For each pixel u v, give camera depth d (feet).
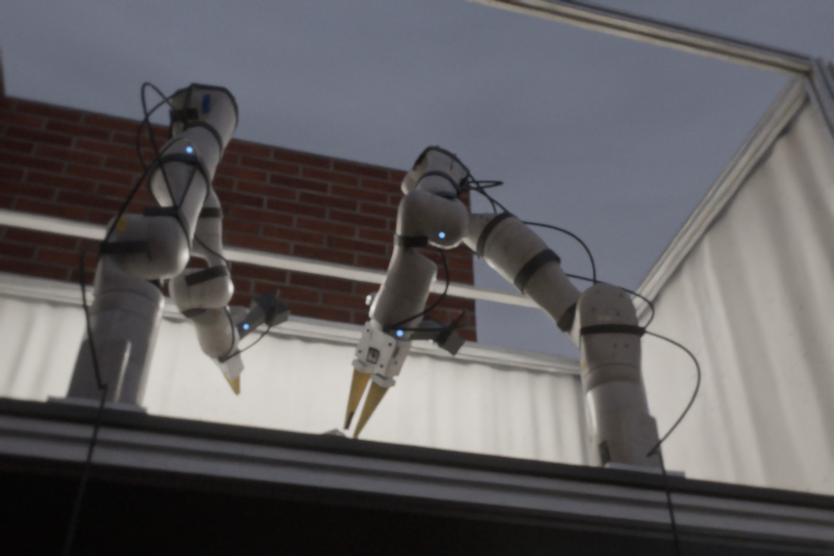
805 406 6.212
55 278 9.142
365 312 9.951
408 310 4.406
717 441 7.333
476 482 3.746
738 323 7.237
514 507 3.720
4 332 8.244
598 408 4.304
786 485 6.340
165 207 4.220
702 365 7.745
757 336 7.015
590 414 4.345
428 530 4.273
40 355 8.243
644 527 3.940
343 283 10.110
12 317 8.362
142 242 4.063
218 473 3.458
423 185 4.697
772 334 6.777
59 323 8.455
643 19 6.251
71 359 8.268
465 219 4.376
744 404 6.906
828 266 6.222
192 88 5.236
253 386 8.599
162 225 4.121
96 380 3.603
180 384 8.397
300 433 3.618
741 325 7.202
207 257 5.187
